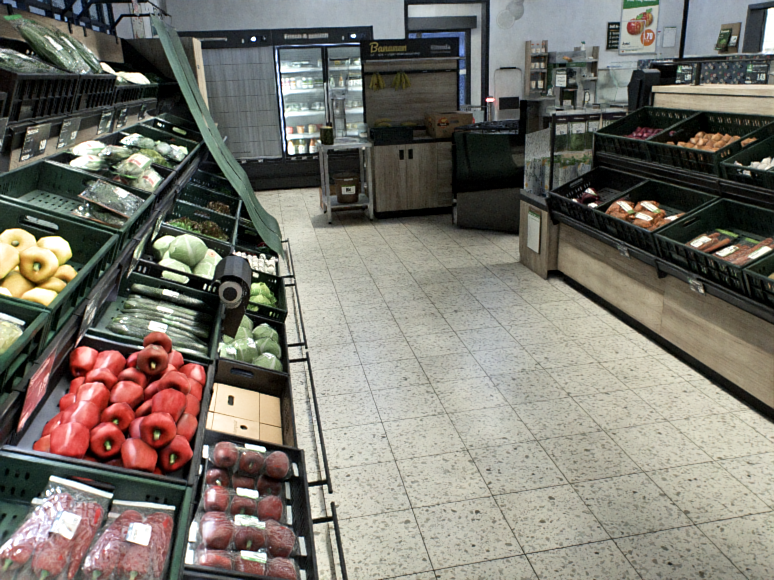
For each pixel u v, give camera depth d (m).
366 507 2.254
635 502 2.223
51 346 1.229
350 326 3.873
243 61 8.034
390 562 1.997
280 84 8.162
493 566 1.963
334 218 6.791
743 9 8.579
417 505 2.253
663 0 9.629
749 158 3.096
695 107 3.842
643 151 3.723
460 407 2.894
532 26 9.384
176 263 2.593
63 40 2.395
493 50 9.385
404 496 2.304
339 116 6.562
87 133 3.070
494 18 9.247
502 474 2.405
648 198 3.757
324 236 6.053
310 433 2.734
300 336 3.755
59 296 1.248
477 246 5.499
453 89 6.925
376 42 6.622
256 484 2.055
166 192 2.783
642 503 2.216
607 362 3.271
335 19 8.849
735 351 2.796
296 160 8.525
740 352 2.766
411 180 6.538
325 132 6.269
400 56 6.710
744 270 2.549
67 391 1.727
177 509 1.341
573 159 4.572
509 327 3.760
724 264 2.665
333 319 3.995
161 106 4.156
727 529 2.077
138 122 4.331
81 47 2.568
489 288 4.439
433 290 4.446
